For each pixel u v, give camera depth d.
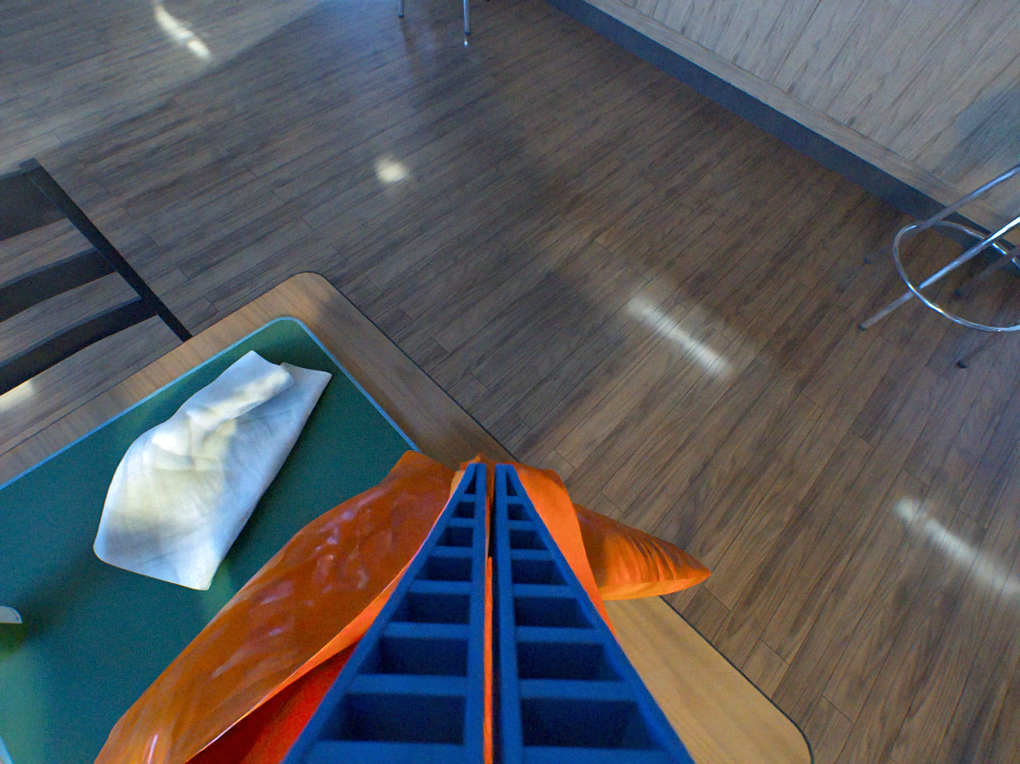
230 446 0.517
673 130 2.050
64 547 0.461
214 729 0.214
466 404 1.393
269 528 0.483
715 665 0.463
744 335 1.584
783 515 1.316
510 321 1.537
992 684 1.164
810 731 1.090
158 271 1.518
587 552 0.193
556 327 1.540
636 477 1.332
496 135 1.945
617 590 0.243
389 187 1.765
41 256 1.509
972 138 1.650
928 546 1.308
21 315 1.411
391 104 1.982
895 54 1.657
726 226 1.810
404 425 0.549
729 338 1.574
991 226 1.751
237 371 0.543
